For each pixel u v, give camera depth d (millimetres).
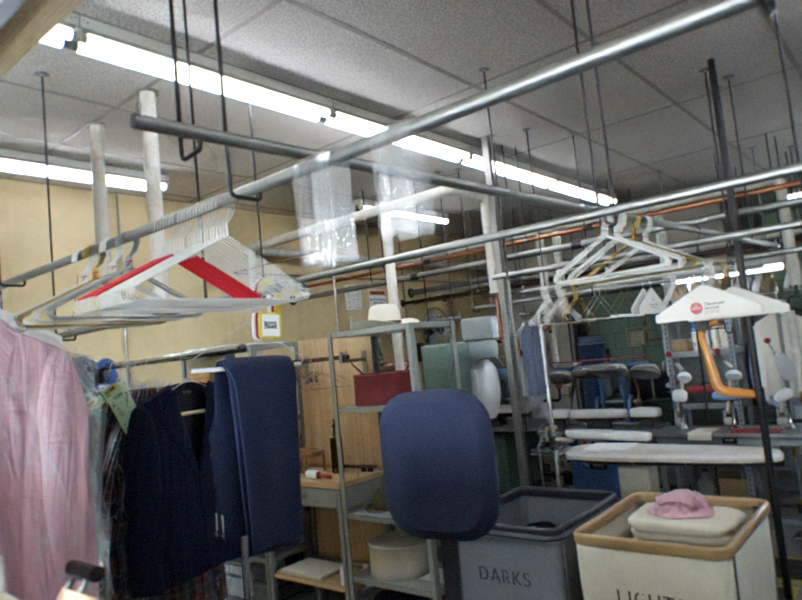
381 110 3420
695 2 2608
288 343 4366
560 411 5703
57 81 2737
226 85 2715
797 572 3992
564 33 2761
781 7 2723
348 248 6136
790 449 5838
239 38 2533
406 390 3523
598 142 4373
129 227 4476
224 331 4956
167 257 1498
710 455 3306
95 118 3156
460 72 3047
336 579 3765
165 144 3599
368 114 3387
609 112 3802
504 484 6105
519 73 3125
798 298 7880
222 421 1801
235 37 2522
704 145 4708
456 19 2549
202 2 2262
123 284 1345
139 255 4505
